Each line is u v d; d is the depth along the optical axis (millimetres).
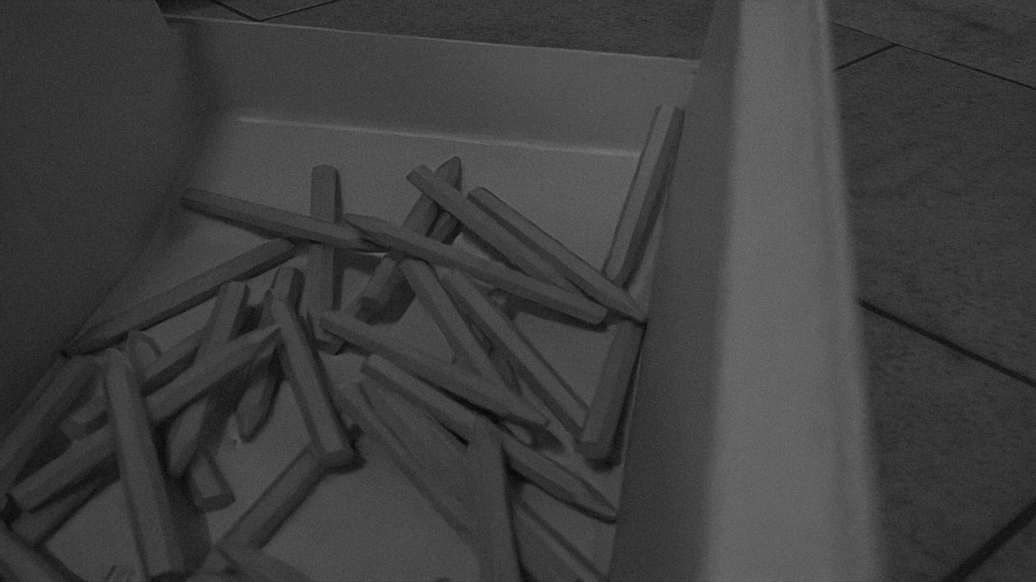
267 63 588
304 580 377
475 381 454
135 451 412
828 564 154
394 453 439
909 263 600
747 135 251
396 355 477
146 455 412
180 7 844
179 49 575
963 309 568
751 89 270
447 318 490
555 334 530
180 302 529
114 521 431
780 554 155
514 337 486
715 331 204
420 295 505
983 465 479
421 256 511
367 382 450
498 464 412
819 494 164
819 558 154
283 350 487
